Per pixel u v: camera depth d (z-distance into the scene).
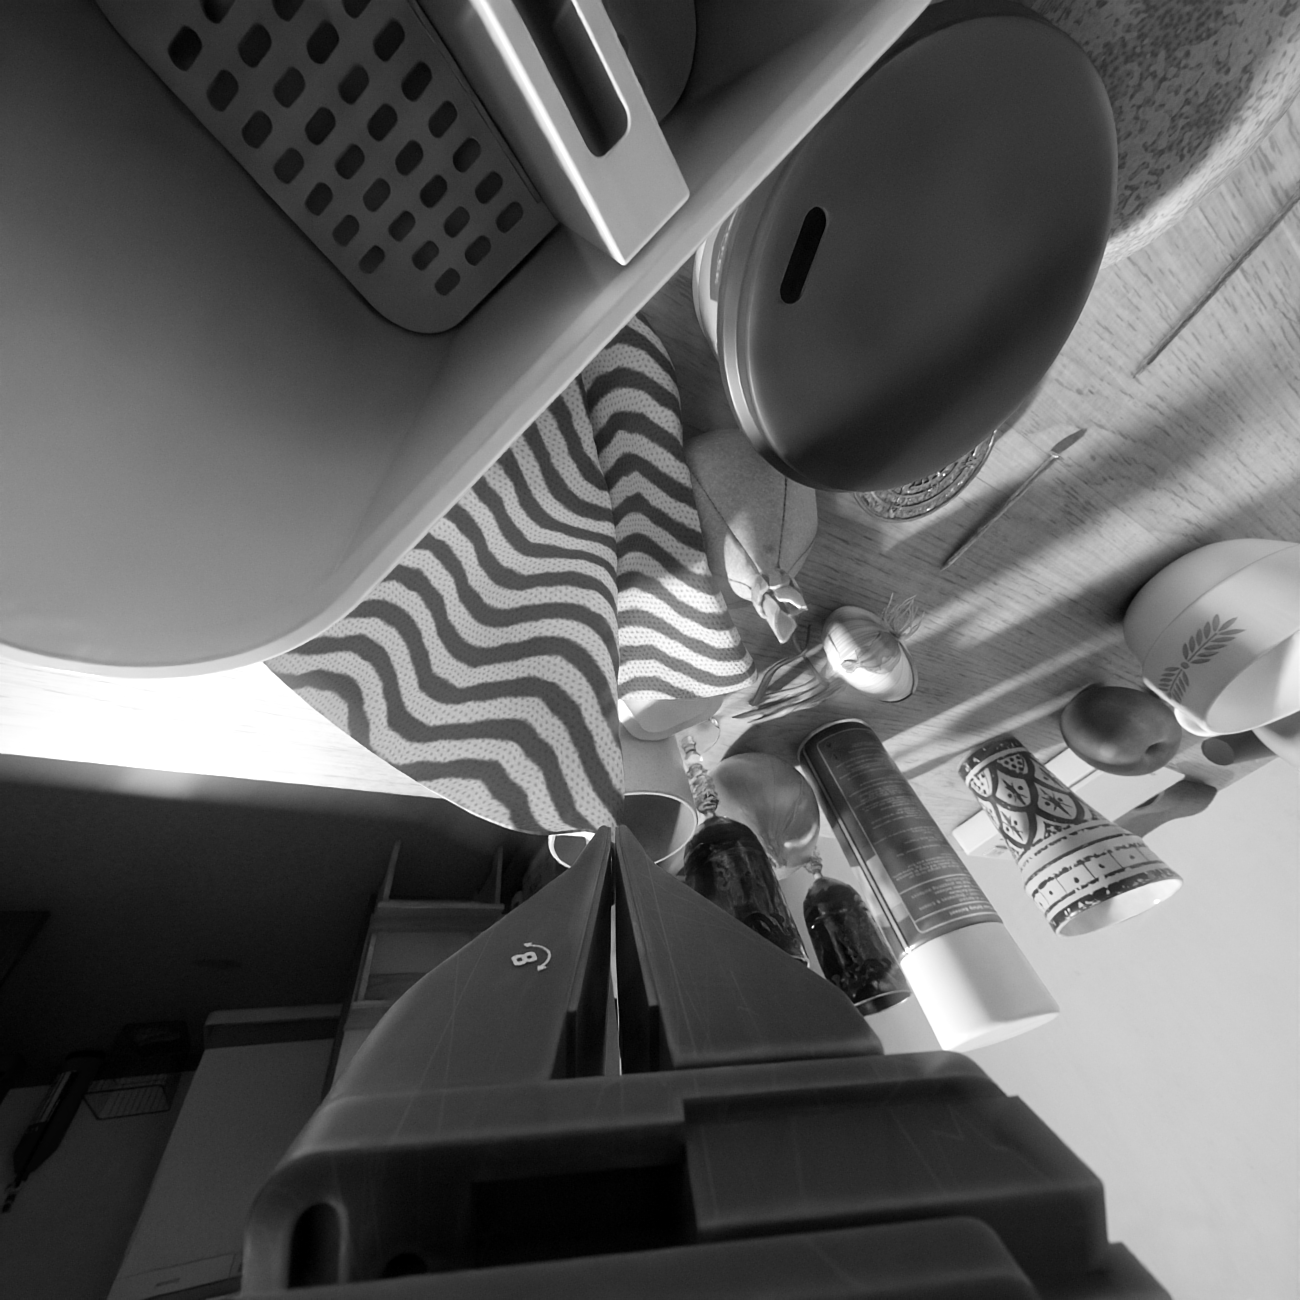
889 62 0.084
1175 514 0.305
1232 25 0.113
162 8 0.115
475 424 0.063
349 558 0.062
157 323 0.083
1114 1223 0.641
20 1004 1.950
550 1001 0.053
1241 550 0.299
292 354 0.110
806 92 0.061
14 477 0.055
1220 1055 0.599
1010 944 0.257
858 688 0.269
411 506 0.061
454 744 0.149
